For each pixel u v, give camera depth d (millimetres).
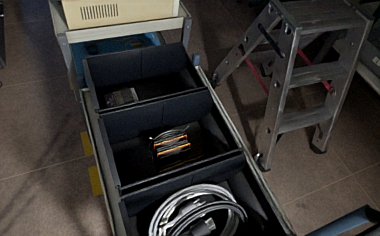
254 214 734
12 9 2029
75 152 1429
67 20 840
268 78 1976
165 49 904
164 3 929
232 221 690
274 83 1228
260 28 1238
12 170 1328
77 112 1576
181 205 740
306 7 1171
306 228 1360
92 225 1232
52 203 1263
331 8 1196
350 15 1183
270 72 1895
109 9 867
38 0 2136
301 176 1533
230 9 2446
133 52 860
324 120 1427
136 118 764
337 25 1120
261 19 1225
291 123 1375
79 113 1574
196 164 650
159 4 924
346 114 1871
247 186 769
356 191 1525
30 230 1185
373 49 1532
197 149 850
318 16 1141
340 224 540
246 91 1867
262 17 1215
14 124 1475
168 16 977
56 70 1741
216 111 865
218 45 2120
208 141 867
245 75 1961
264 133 1388
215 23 2287
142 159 804
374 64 1549
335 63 1329
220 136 859
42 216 1225
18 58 1755
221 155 672
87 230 1217
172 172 629
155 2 912
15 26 1926
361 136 1772
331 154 1652
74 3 808
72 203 1276
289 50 1094
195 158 690
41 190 1291
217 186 712
